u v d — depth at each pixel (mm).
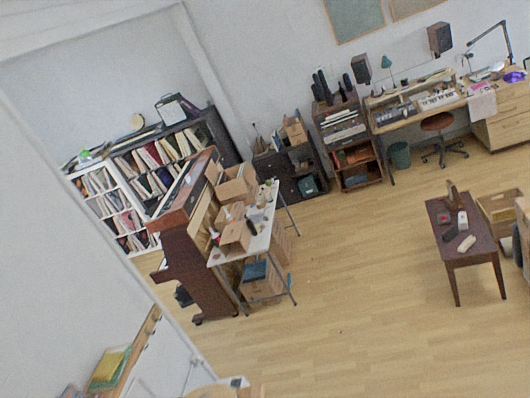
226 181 4141
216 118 4906
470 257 2645
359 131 4407
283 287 3892
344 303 3389
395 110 4287
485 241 2662
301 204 5092
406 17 4202
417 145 4985
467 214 2950
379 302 3240
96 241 2099
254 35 4527
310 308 3506
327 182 5164
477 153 4407
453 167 4376
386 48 4445
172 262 3527
